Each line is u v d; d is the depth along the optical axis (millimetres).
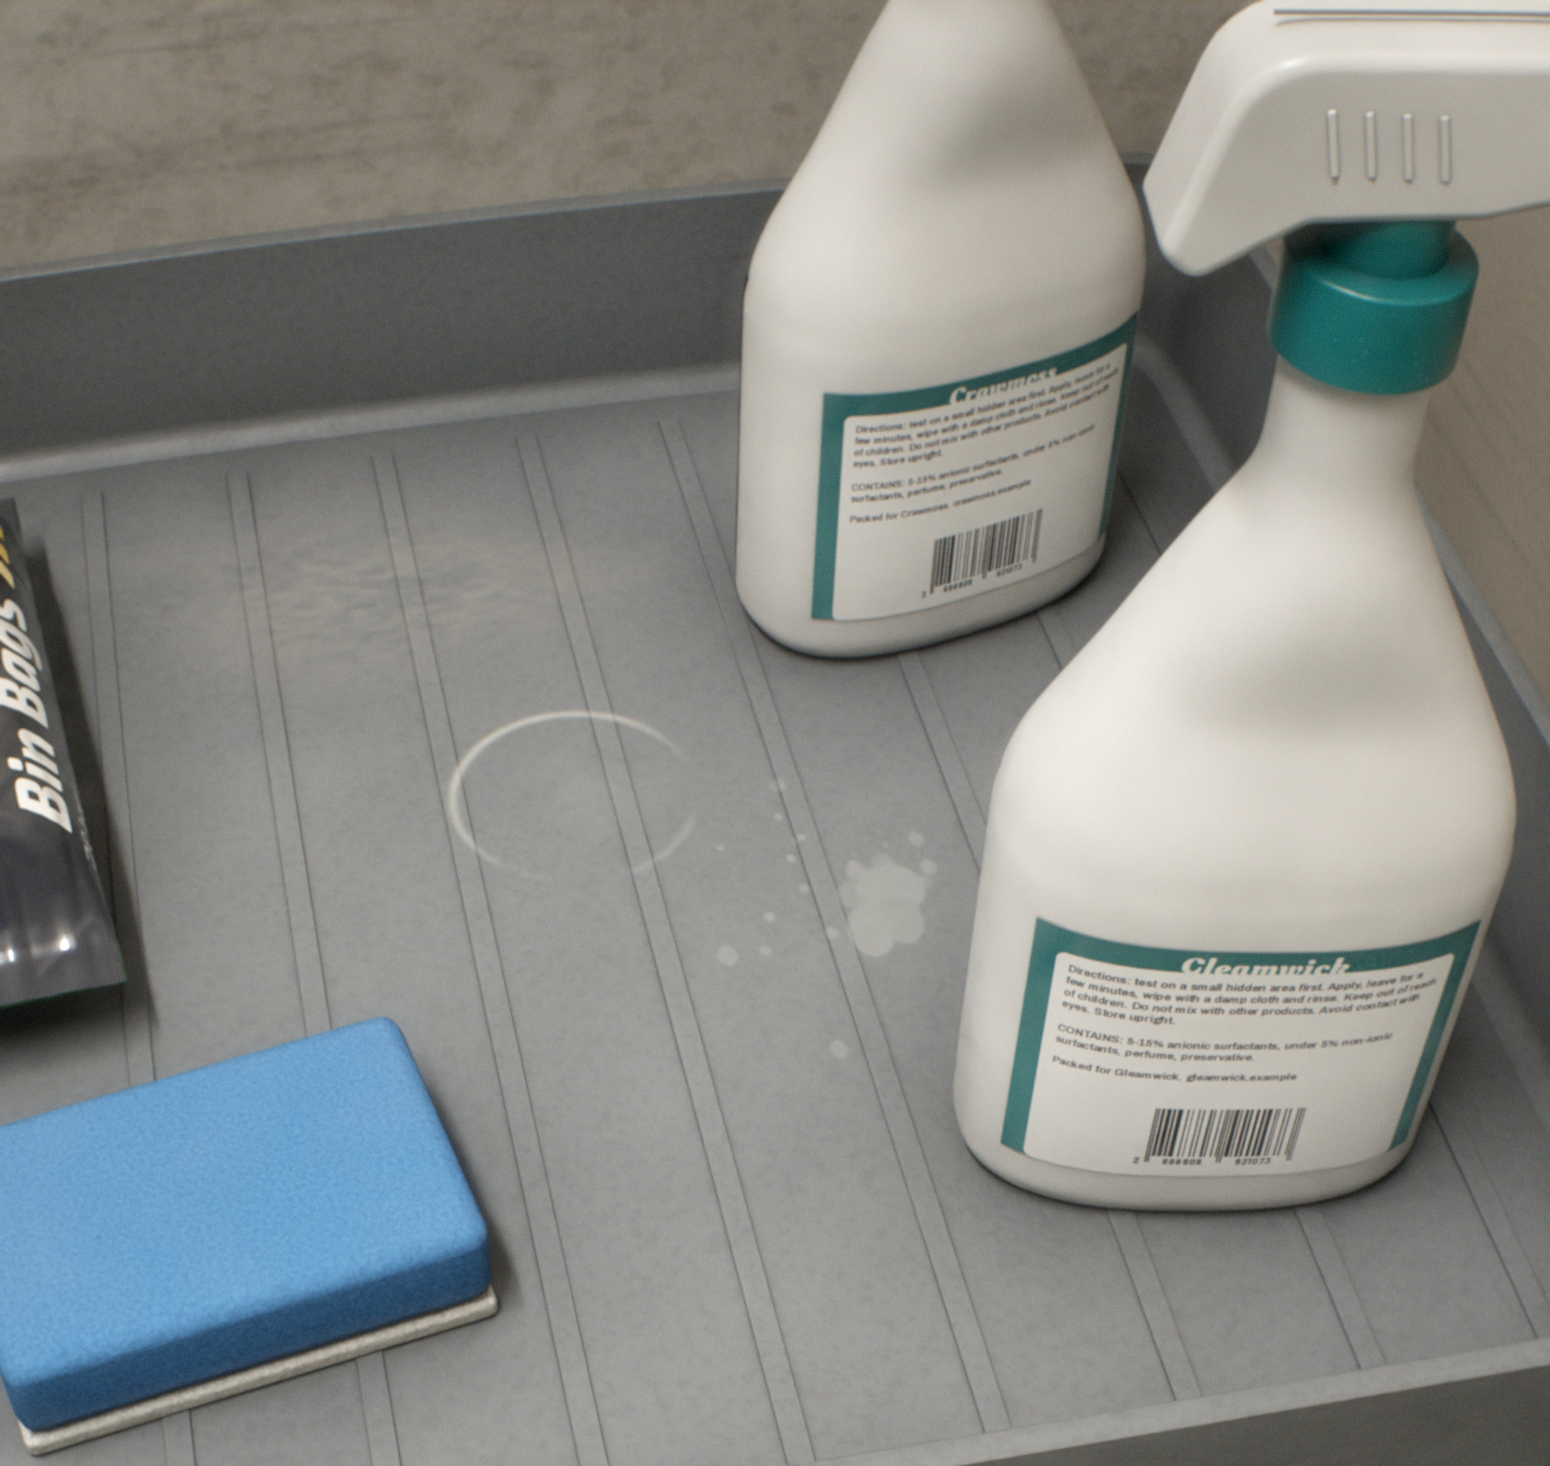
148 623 699
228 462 741
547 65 744
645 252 729
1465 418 756
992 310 609
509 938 631
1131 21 765
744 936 631
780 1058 609
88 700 681
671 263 734
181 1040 612
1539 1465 529
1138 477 737
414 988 621
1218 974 516
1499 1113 601
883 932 632
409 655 691
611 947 629
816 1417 552
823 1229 580
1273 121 383
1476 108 380
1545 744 589
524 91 750
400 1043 572
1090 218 607
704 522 723
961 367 618
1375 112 381
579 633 695
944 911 636
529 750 669
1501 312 720
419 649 691
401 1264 540
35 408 729
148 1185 548
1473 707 482
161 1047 611
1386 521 445
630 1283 571
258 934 631
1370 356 413
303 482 735
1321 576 449
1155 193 408
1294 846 491
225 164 750
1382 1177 590
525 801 658
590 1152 592
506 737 672
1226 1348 562
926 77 567
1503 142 385
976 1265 575
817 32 751
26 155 734
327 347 733
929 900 639
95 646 693
